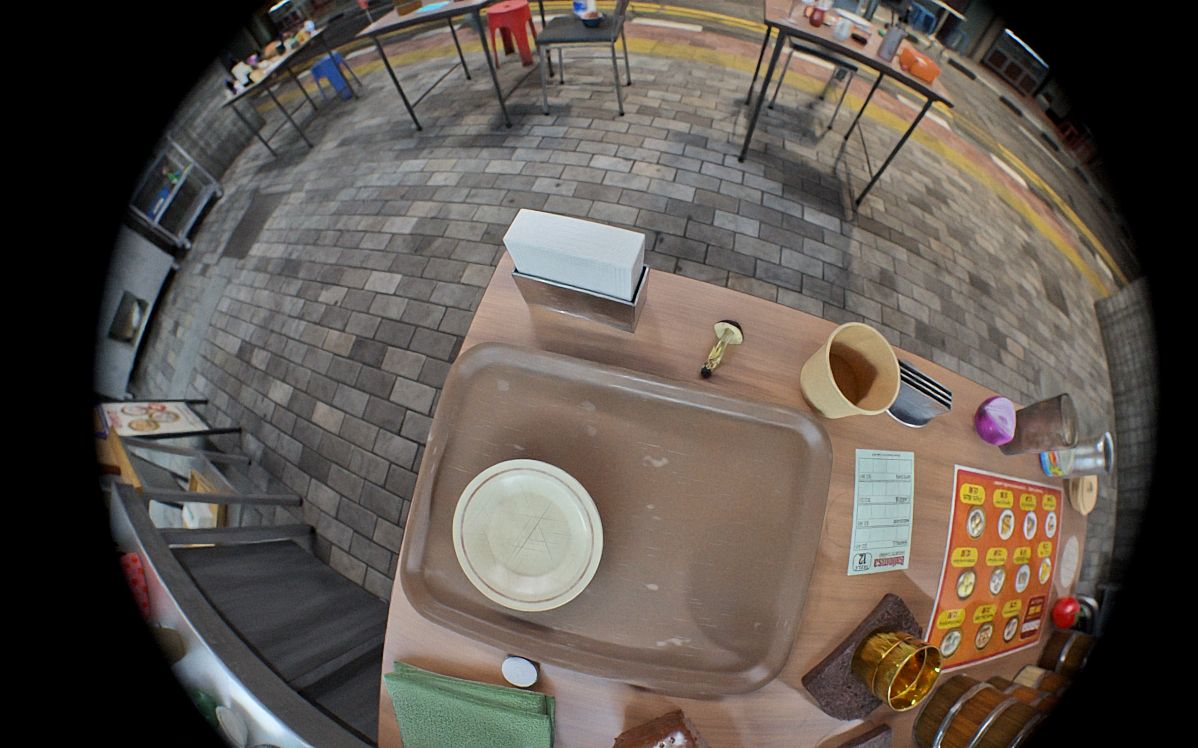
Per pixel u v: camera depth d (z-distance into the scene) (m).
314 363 1.195
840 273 1.298
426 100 1.664
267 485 1.059
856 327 0.319
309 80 2.120
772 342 0.389
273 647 0.413
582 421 0.363
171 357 1.223
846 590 0.318
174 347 1.240
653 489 0.346
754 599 0.317
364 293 1.274
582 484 0.347
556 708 0.287
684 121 1.530
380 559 1.014
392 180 1.450
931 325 1.253
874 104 1.733
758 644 0.304
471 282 1.273
